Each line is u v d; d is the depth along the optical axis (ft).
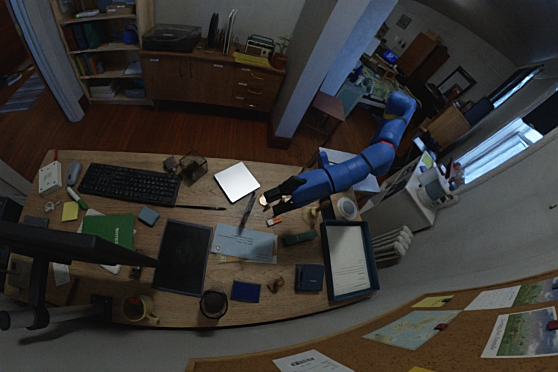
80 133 3.825
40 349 0.347
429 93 12.255
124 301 1.157
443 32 10.605
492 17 4.204
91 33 2.465
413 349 0.655
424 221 3.851
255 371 0.736
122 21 3.015
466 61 9.431
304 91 4.327
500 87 5.751
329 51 3.354
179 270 1.692
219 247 1.965
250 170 2.606
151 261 1.149
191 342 1.213
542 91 2.408
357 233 2.712
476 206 2.832
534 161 1.850
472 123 5.169
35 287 0.487
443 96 11.433
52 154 1.501
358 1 2.333
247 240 2.123
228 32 3.863
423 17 12.050
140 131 4.712
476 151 4.760
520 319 0.397
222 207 2.193
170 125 5.201
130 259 0.824
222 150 5.474
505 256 1.477
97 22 2.472
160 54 3.457
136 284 1.465
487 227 2.165
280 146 6.177
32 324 0.367
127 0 2.365
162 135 4.944
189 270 1.732
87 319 1.160
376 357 0.707
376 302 2.111
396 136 1.582
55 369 0.291
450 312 0.908
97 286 1.263
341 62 5.746
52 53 1.985
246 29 4.423
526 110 2.846
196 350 1.056
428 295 1.544
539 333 0.240
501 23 3.933
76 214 1.418
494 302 0.708
